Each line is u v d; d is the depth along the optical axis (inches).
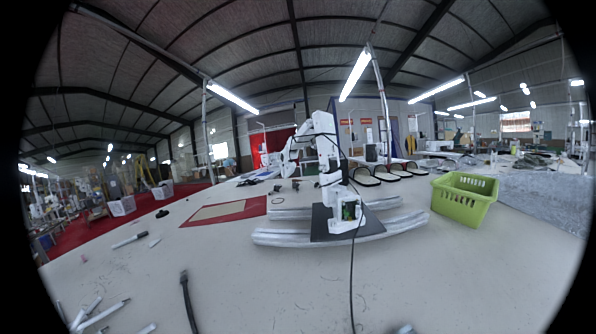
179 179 230.06
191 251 6.19
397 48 110.93
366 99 132.62
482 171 10.99
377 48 119.05
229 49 104.31
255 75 177.41
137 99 82.43
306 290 4.43
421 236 5.96
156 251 4.57
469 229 3.90
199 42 72.13
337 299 3.70
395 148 142.33
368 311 2.72
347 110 137.95
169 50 56.49
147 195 105.24
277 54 135.21
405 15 52.34
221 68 134.29
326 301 3.68
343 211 6.96
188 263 4.92
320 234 7.69
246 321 2.46
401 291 3.07
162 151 303.47
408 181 17.62
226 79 164.11
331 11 71.12
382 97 26.80
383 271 4.62
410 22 59.08
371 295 3.47
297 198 18.23
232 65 136.91
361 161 54.59
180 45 60.40
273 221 12.06
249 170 277.74
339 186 9.75
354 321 2.44
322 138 8.83
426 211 8.46
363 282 4.34
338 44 124.30
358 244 7.38
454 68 96.23
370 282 4.22
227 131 267.98
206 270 4.88
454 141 73.47
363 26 87.33
